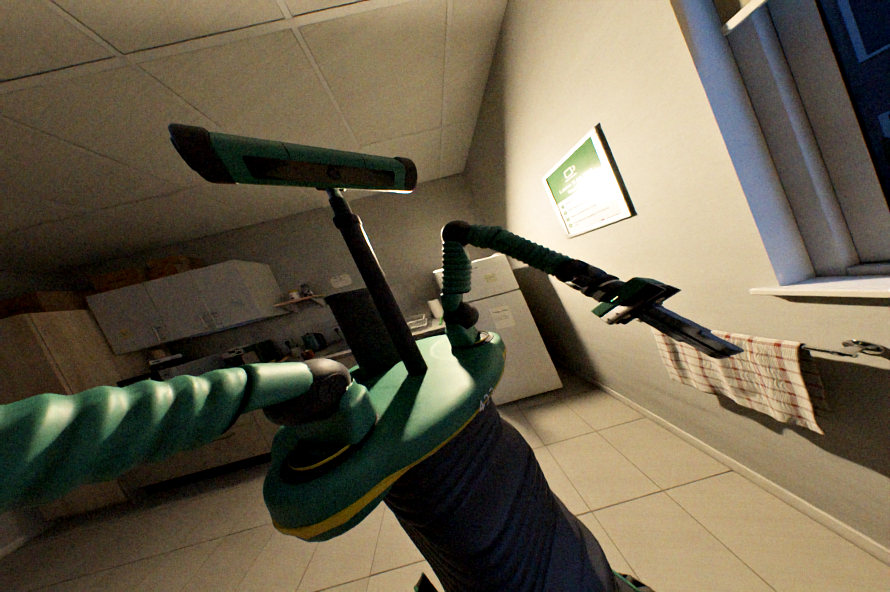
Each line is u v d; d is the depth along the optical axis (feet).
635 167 2.048
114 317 5.169
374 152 4.532
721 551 1.867
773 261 1.513
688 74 1.491
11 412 0.376
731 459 2.397
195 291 5.212
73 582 3.144
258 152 0.988
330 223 6.326
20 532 4.238
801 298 1.452
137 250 5.961
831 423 1.573
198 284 5.209
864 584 1.546
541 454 3.241
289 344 6.330
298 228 6.301
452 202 6.424
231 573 2.711
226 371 0.666
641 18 1.585
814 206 1.414
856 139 1.255
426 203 6.400
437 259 6.465
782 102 1.362
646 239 2.243
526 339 4.517
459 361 1.440
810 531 1.848
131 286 5.159
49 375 4.382
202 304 5.227
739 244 1.618
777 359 1.552
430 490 1.057
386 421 0.956
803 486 1.898
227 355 5.216
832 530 1.813
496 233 1.507
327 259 6.357
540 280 4.803
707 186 1.644
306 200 5.675
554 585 1.080
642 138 1.897
